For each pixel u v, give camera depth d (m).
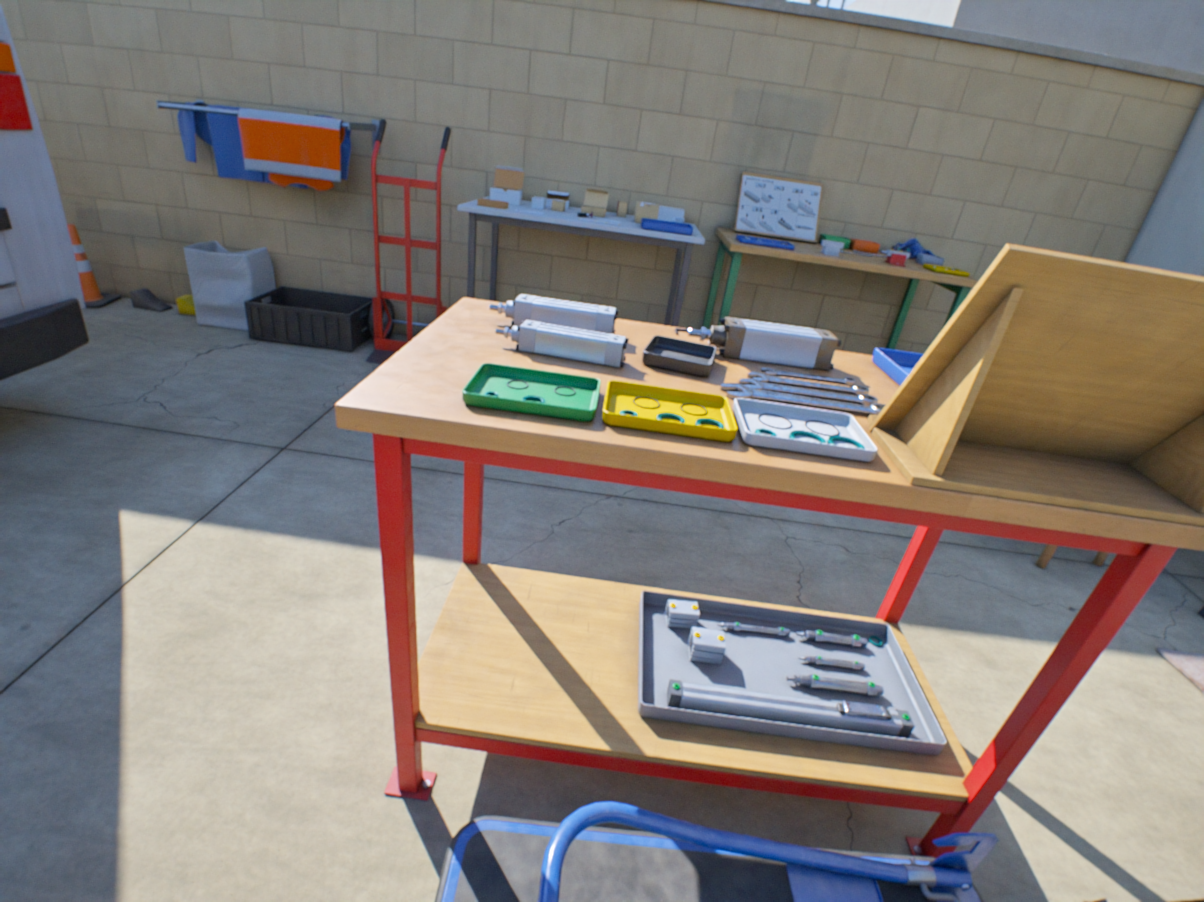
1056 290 0.636
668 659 1.299
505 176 3.041
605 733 1.119
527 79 2.990
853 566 2.074
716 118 3.012
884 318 3.421
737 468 0.740
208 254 3.191
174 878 0.992
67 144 3.276
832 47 2.832
